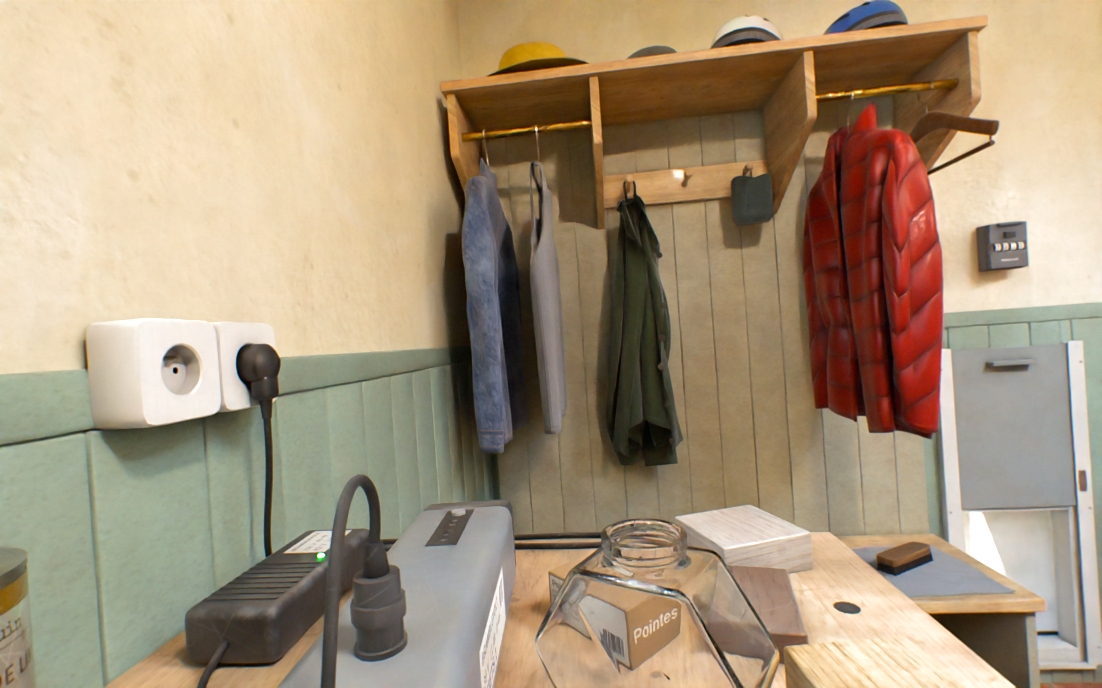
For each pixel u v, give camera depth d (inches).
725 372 63.33
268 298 24.26
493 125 62.02
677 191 62.97
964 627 54.77
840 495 62.14
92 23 16.32
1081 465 59.22
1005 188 60.99
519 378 59.79
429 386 45.13
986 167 61.15
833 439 62.15
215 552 19.52
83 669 14.42
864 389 48.92
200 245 20.31
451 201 57.74
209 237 20.83
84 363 15.36
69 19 15.58
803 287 62.29
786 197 62.37
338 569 8.66
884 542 59.38
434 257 50.16
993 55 60.96
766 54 50.13
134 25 17.90
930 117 49.91
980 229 60.27
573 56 65.92
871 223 45.97
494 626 13.38
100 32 16.58
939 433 61.14
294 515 24.53
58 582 13.92
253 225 23.59
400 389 38.58
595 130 52.18
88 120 15.98
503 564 15.91
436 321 49.54
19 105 14.04
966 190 61.41
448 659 9.91
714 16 64.18
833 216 52.68
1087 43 59.92
